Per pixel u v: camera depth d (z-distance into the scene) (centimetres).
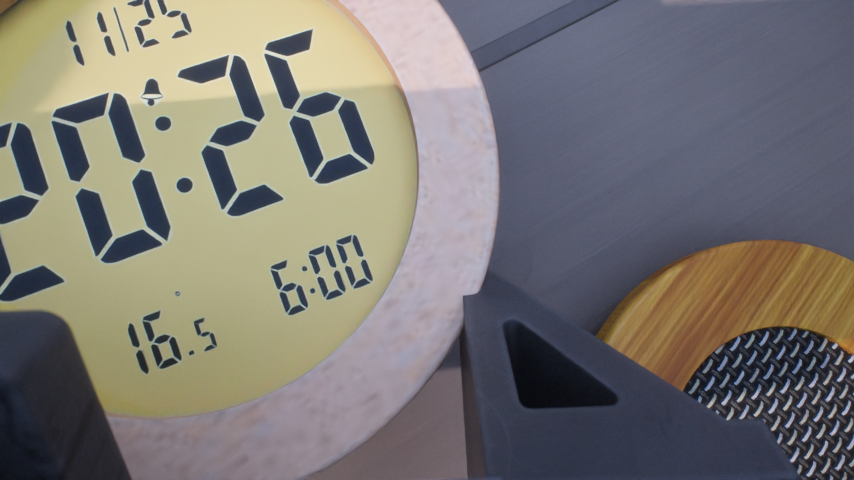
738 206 15.8
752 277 13.4
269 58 9.7
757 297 13.4
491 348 8.0
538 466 6.2
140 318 8.8
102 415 5.1
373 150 9.7
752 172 16.0
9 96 9.0
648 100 15.9
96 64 9.3
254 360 8.9
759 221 15.8
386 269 9.4
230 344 8.9
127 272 8.9
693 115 16.0
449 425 13.8
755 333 13.4
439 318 9.0
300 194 9.4
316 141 9.6
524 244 14.7
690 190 15.7
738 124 16.2
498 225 14.7
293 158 9.5
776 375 13.3
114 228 8.9
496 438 6.5
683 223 15.5
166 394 8.7
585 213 15.1
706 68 16.3
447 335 9.0
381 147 9.8
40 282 8.6
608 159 15.4
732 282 13.3
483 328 8.4
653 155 15.7
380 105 9.9
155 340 8.8
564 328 8.3
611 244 15.1
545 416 6.8
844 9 17.4
